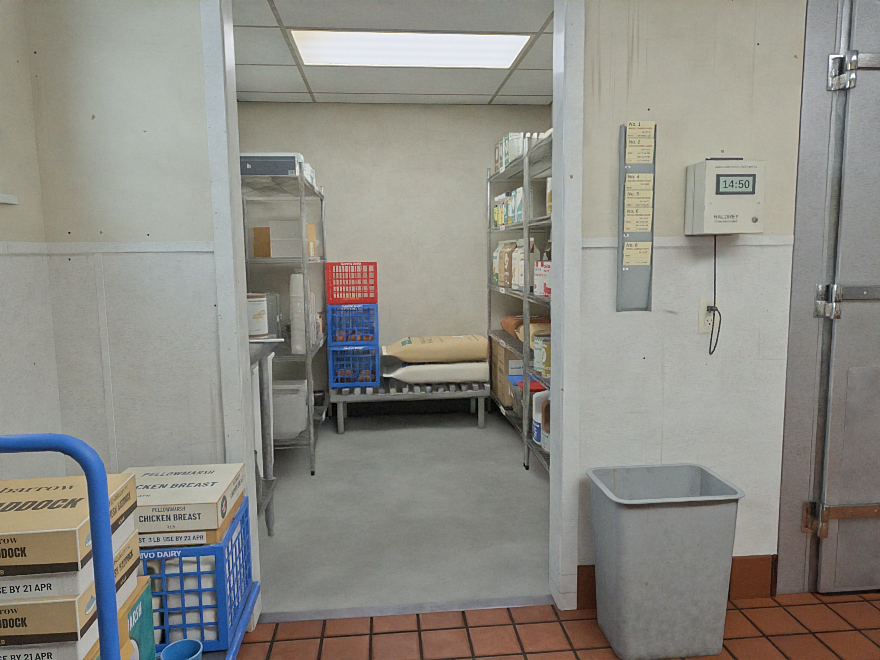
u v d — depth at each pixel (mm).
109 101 1825
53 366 1879
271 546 2635
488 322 4663
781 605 2161
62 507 1140
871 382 2130
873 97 2017
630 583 1827
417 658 1897
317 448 3955
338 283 4614
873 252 2078
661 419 2106
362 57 3455
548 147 3240
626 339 2061
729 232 1924
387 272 4639
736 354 2105
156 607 1610
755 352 2111
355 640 1989
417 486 3290
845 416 2136
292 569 2441
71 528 1052
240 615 1758
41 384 1812
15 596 1057
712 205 1908
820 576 2202
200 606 1591
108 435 1932
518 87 4094
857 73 2003
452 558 2512
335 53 3381
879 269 2087
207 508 1575
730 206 1914
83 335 1893
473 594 2246
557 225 2047
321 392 4353
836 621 2064
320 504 3070
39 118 1812
